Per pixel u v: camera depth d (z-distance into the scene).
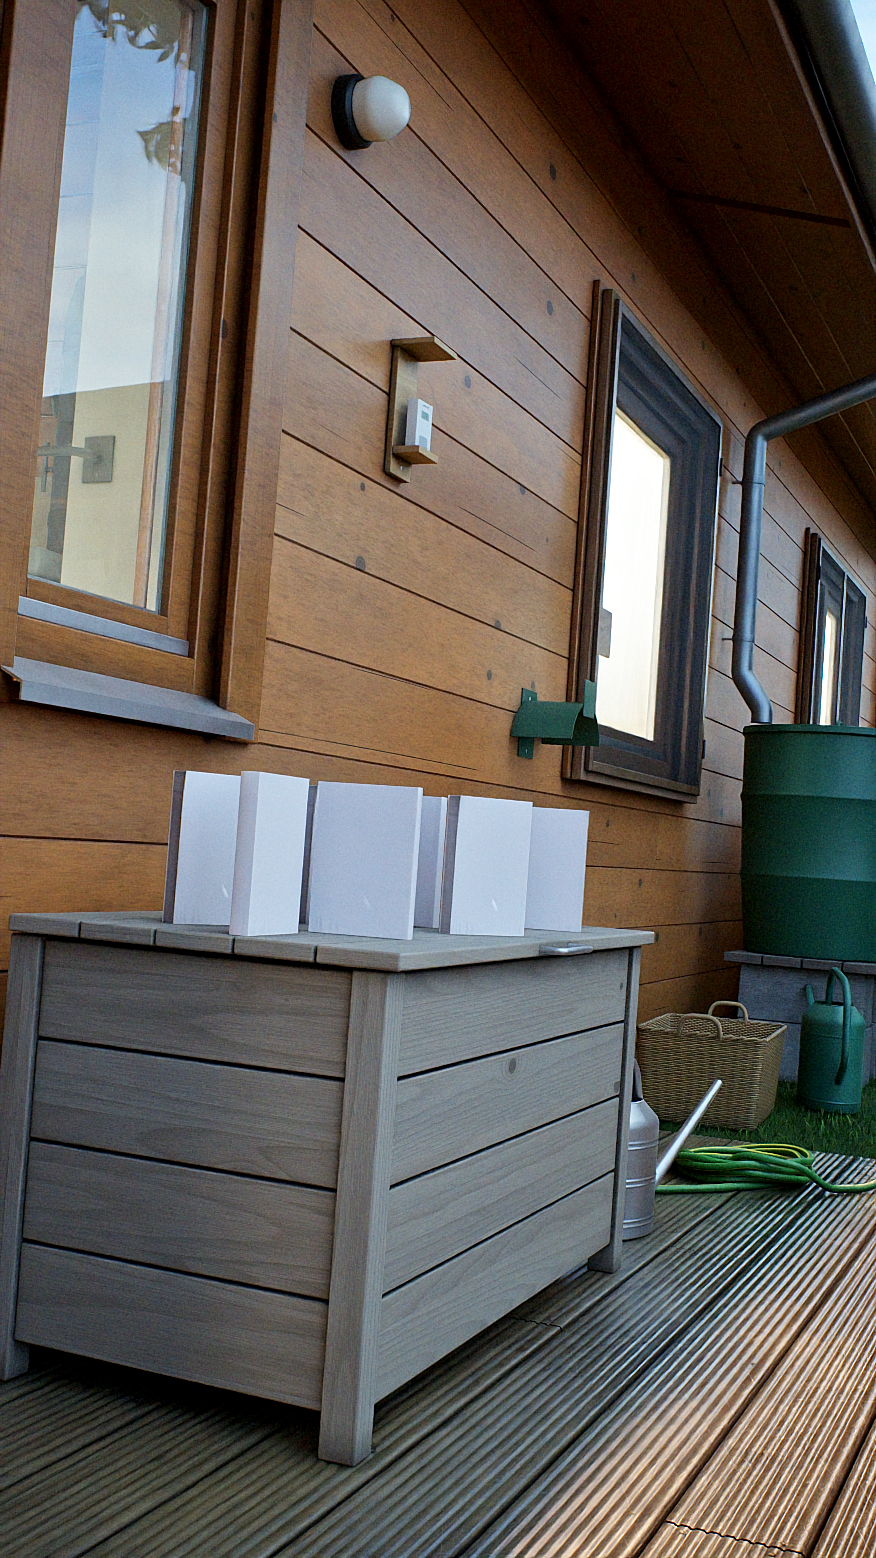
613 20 3.600
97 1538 1.499
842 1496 1.723
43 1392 1.872
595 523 4.034
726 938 5.789
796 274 4.973
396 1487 1.670
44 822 2.098
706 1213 3.087
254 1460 1.712
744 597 5.457
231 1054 1.811
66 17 2.027
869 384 5.339
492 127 3.398
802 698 6.788
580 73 3.898
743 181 4.331
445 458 3.251
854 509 7.957
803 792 5.088
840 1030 4.494
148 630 2.373
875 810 5.072
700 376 5.082
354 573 2.897
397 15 2.951
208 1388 1.928
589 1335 2.245
